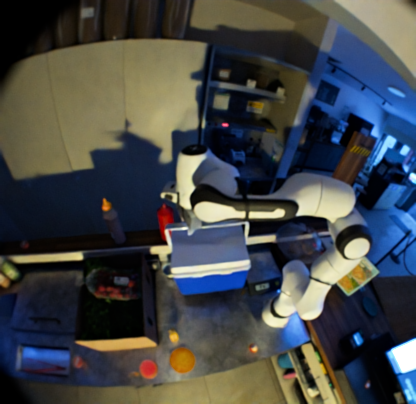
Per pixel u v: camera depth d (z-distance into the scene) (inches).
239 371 51.56
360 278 34.74
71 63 24.34
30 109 25.72
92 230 66.62
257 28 46.46
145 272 29.13
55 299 23.44
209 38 46.23
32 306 20.21
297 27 45.65
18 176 35.56
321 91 146.97
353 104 164.49
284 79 60.48
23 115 25.37
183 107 46.69
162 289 34.42
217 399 43.24
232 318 33.43
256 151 84.44
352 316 35.51
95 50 25.19
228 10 39.10
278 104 67.90
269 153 80.74
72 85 28.62
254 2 36.05
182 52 34.57
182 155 15.81
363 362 24.25
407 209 183.83
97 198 57.42
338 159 189.95
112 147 47.12
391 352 20.81
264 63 49.96
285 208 15.16
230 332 31.29
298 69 45.47
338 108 165.82
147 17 25.17
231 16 41.16
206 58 37.70
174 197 19.85
